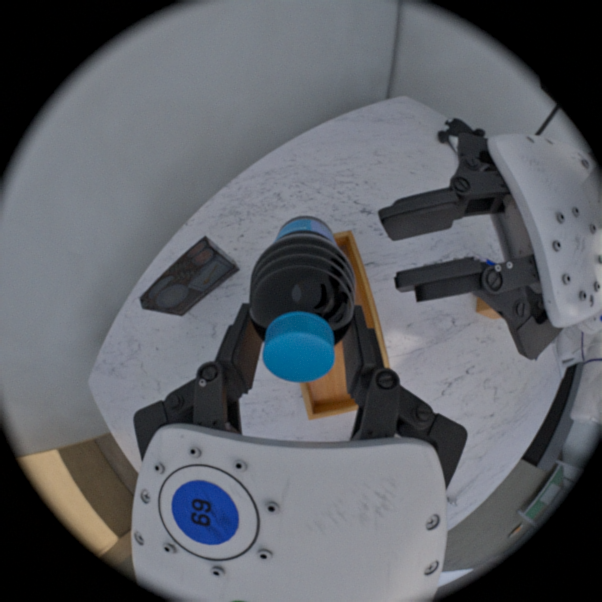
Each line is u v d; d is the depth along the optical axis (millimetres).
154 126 260
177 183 464
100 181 245
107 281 455
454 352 335
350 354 93
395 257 381
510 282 51
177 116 284
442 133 403
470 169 60
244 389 93
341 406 308
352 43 273
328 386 345
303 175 438
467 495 240
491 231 364
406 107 477
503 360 310
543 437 344
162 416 62
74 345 405
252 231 423
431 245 377
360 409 82
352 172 427
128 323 427
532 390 270
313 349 60
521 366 295
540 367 276
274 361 63
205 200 609
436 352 341
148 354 404
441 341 343
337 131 462
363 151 438
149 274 441
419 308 360
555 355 262
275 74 332
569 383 327
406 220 80
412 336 353
